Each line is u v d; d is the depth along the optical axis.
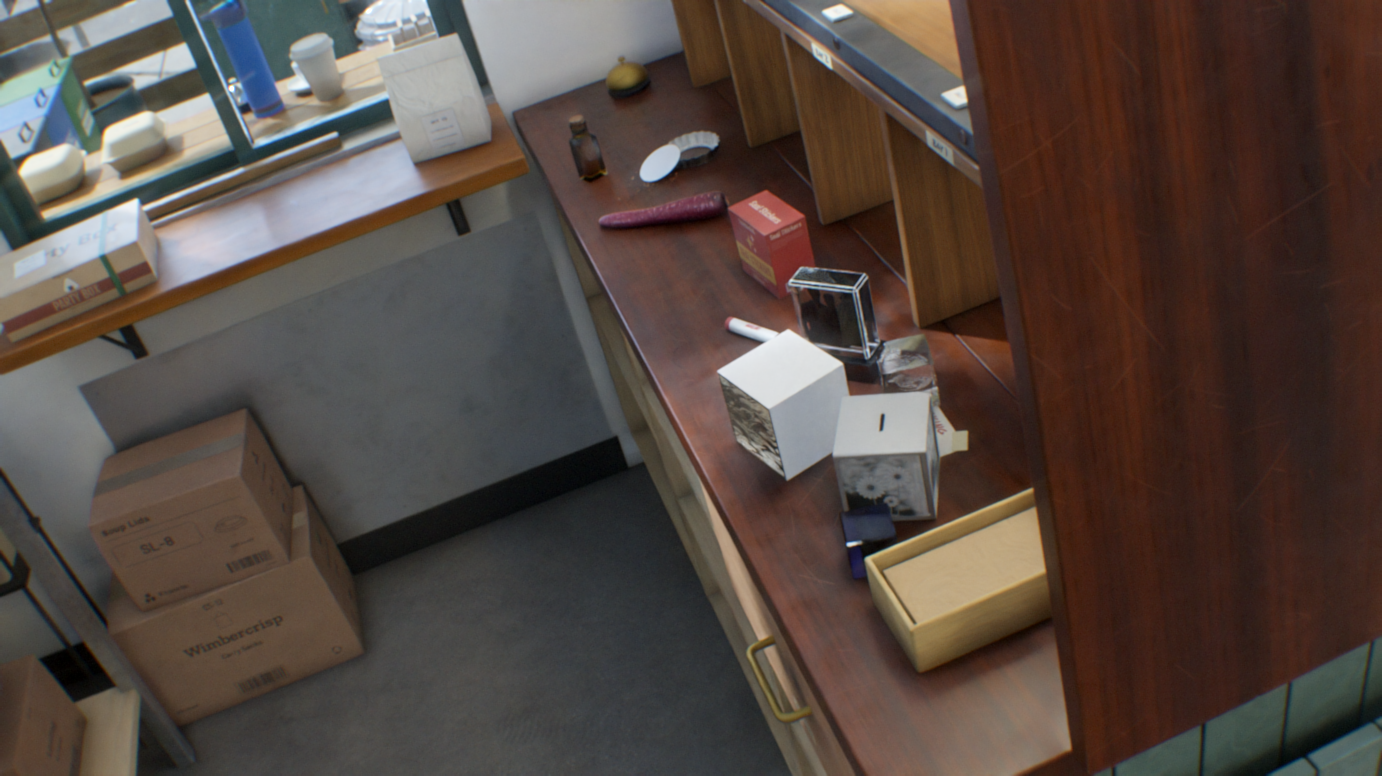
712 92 2.280
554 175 2.164
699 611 2.550
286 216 2.245
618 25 2.423
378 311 2.589
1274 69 0.763
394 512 2.855
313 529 2.632
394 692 2.576
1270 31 0.751
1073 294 0.794
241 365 2.563
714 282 1.755
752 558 1.305
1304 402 0.884
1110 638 0.931
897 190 1.438
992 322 1.524
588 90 2.436
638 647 2.512
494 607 2.708
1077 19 0.717
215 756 2.548
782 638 1.305
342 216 2.180
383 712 2.538
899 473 1.256
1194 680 0.976
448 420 2.771
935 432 1.325
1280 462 0.902
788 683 1.410
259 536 2.459
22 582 2.316
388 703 2.555
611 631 2.566
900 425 1.267
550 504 2.940
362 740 2.489
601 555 2.757
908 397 1.299
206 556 2.456
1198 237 0.801
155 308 2.136
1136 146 0.761
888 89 1.342
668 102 2.293
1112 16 0.721
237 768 2.507
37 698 2.192
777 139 2.062
